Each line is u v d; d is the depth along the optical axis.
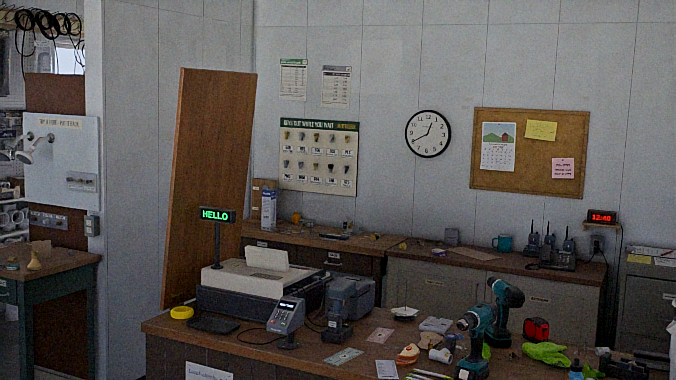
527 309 3.585
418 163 4.219
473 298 3.702
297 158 4.582
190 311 2.560
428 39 4.102
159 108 3.852
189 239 2.677
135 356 3.864
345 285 2.385
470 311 2.057
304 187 4.583
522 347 2.329
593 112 3.735
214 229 2.821
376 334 2.459
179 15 3.933
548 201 3.895
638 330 3.305
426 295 3.831
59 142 3.601
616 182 3.722
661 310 3.249
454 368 2.178
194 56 4.091
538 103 3.859
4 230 4.933
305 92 4.514
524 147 3.909
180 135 2.499
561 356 2.284
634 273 3.284
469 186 4.072
